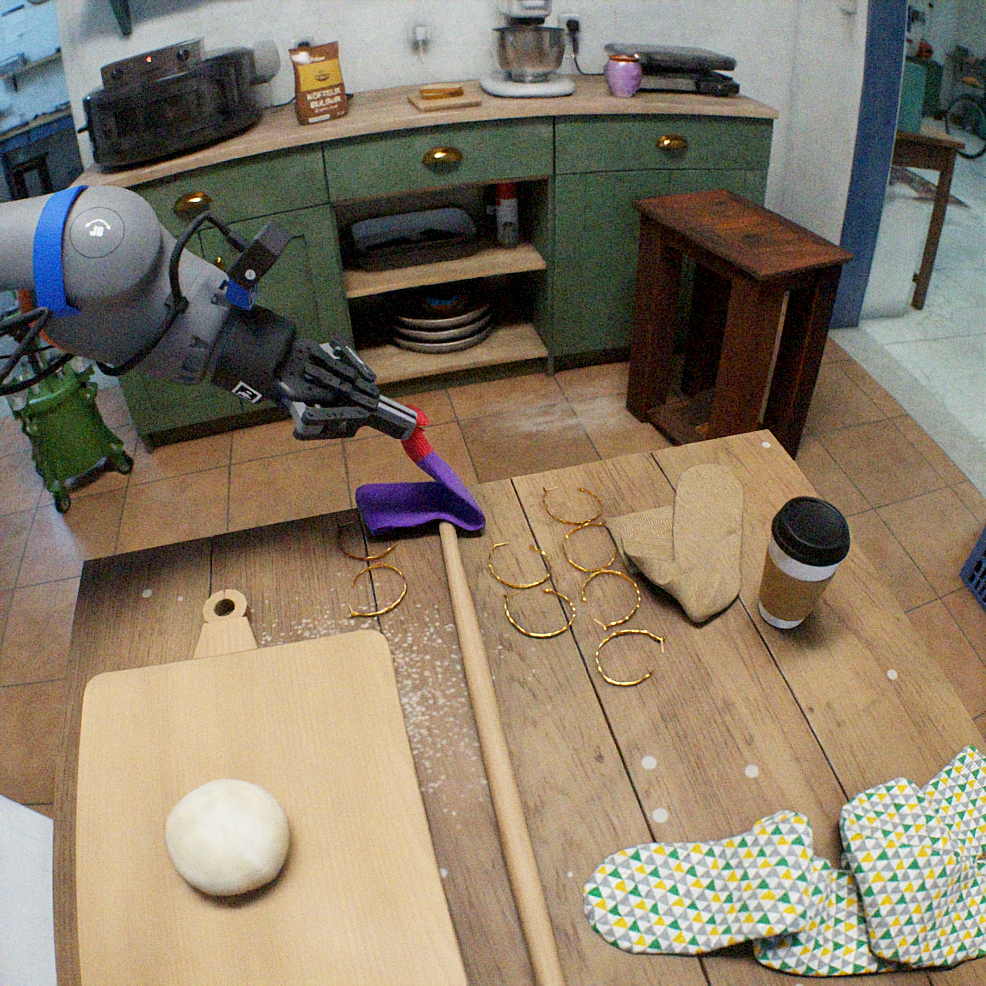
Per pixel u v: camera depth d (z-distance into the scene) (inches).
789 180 92.05
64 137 169.37
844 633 21.57
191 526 69.30
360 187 64.22
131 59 49.79
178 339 19.59
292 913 15.12
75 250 16.41
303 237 66.47
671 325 71.39
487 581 24.14
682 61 63.98
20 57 141.49
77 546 67.51
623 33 74.72
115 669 21.48
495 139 64.02
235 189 60.82
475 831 17.59
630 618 22.72
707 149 69.00
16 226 15.72
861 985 12.83
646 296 69.10
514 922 15.57
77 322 17.94
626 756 19.07
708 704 20.13
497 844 17.28
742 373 59.78
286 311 71.38
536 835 17.43
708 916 14.90
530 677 21.26
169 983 13.21
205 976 13.52
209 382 74.32
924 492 68.77
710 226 59.43
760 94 83.38
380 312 92.14
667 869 16.13
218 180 59.68
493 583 24.07
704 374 78.58
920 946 12.60
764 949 13.93
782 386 66.65
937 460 72.64
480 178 66.54
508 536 25.64
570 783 18.55
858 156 75.65
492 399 83.03
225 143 59.33
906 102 74.00
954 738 17.98
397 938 14.72
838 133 77.41
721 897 15.14
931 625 55.78
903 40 64.23
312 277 69.32
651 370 74.14
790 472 27.58
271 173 60.80
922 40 241.58
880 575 60.75
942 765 17.37
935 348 91.63
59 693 53.79
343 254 80.88
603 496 26.97
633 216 73.05
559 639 22.26
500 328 87.56
